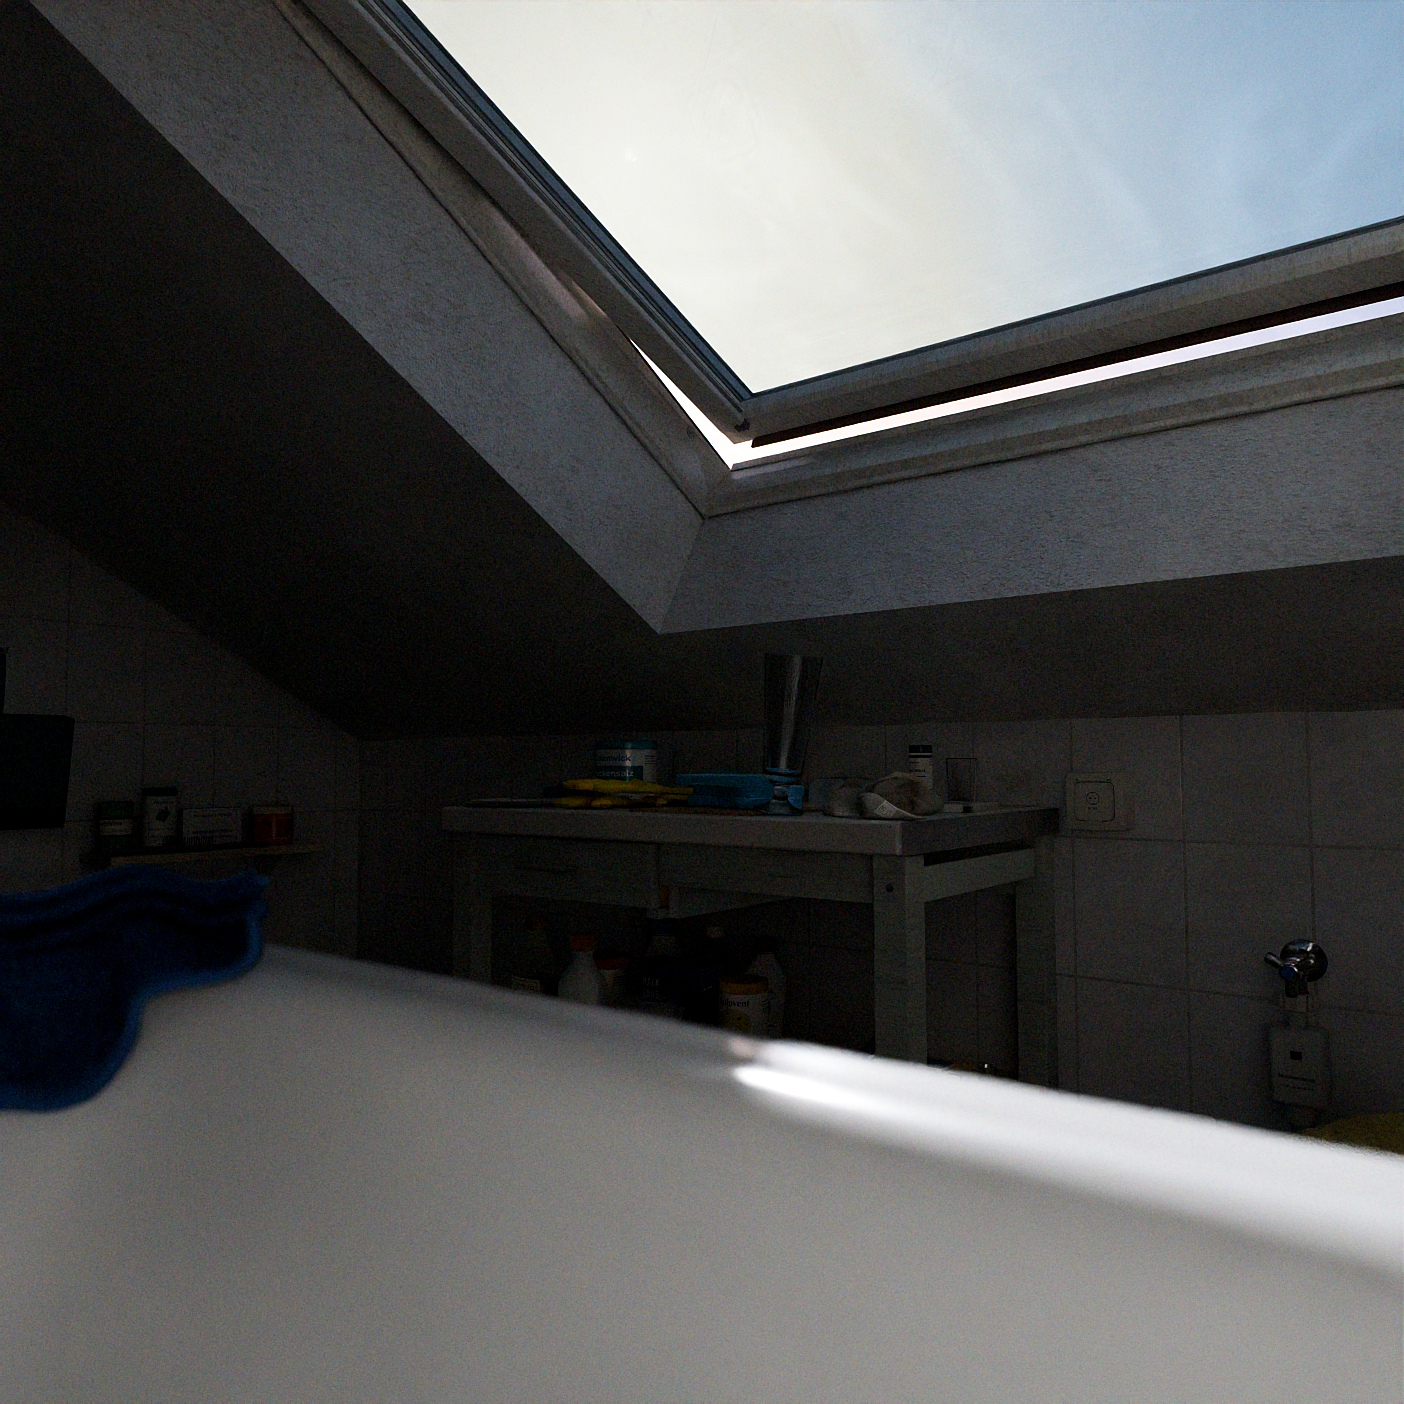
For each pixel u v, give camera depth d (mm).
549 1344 199
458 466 1481
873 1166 185
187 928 368
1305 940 1348
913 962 1182
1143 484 1329
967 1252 169
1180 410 1334
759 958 1743
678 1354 184
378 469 1551
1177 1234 155
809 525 1655
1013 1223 168
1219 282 1322
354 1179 251
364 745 2647
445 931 2423
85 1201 290
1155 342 1419
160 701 2273
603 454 1633
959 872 1306
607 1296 198
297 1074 285
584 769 2164
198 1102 298
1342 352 1250
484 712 2249
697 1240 195
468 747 2395
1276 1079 1301
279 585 2012
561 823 1489
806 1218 186
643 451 1707
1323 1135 977
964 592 1398
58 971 328
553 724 2189
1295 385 1253
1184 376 1382
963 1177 176
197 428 1609
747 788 1401
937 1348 163
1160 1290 152
